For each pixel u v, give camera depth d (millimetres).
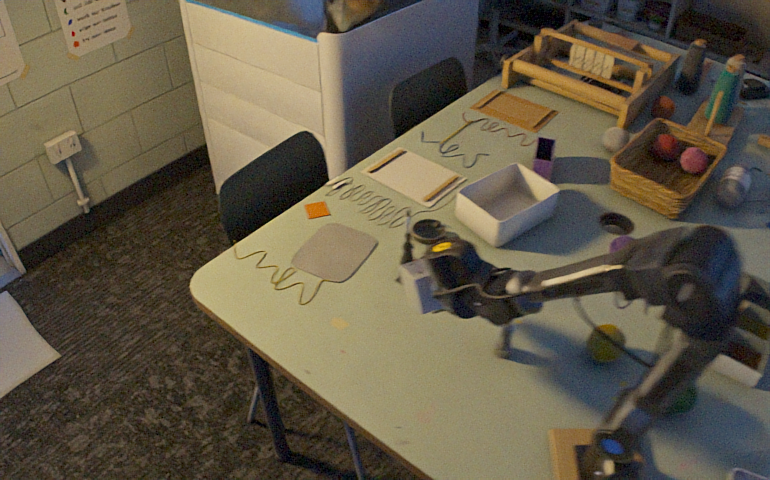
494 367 997
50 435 1631
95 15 1924
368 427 916
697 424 901
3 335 1903
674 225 1265
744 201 1330
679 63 1885
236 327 1065
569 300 1106
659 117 1587
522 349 1024
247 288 1135
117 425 1666
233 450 1617
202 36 1894
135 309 2002
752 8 2888
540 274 734
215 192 2481
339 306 1101
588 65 1684
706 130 1493
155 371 1812
